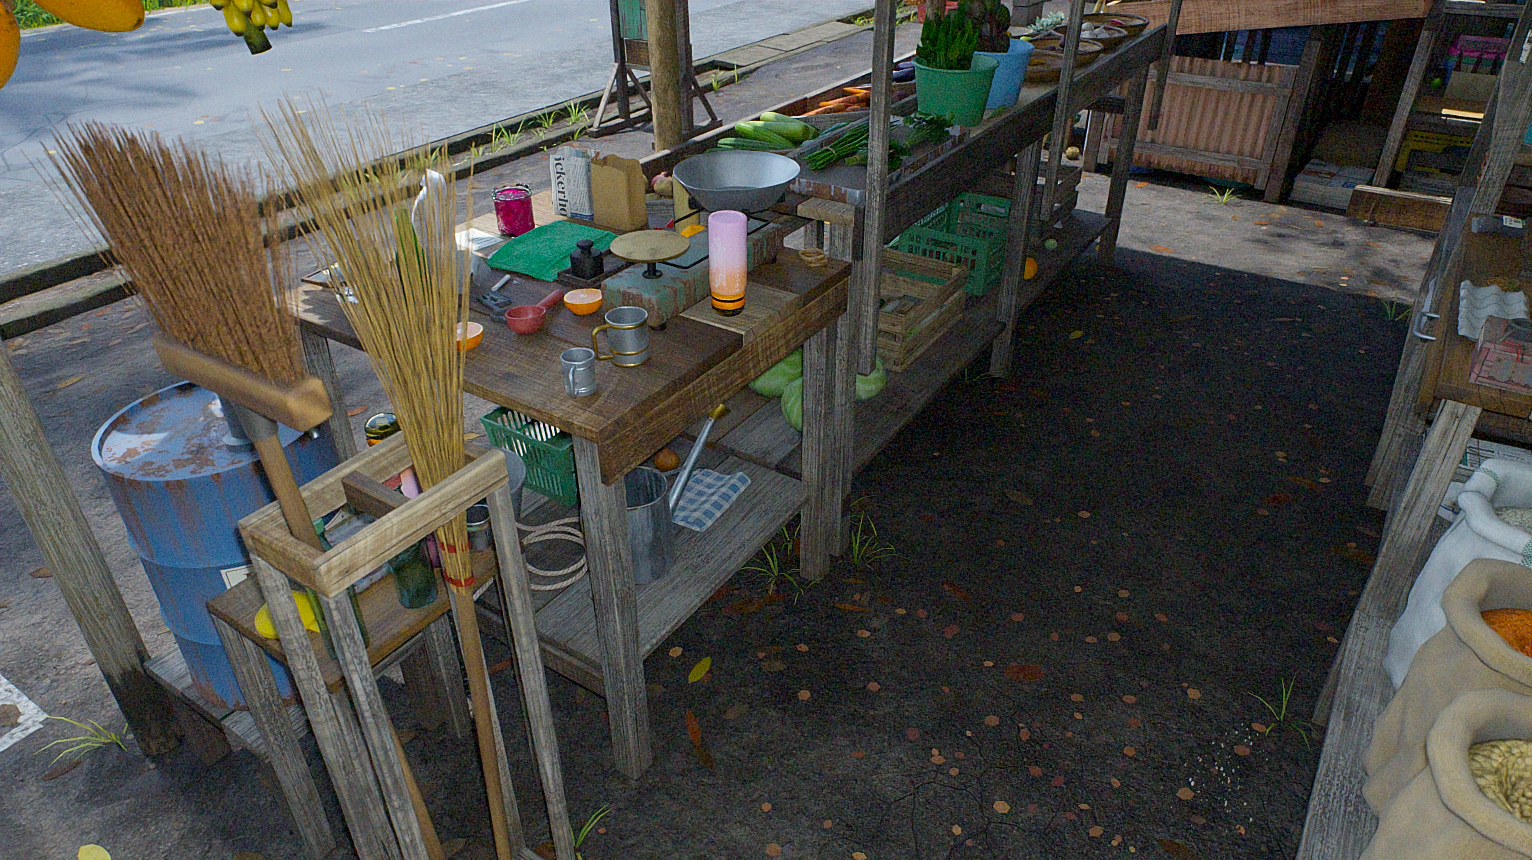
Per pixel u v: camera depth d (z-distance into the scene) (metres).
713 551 2.120
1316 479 2.774
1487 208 2.307
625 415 1.527
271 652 1.423
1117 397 3.165
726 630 2.286
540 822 1.858
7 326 3.569
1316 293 3.819
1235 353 3.410
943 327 3.123
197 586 1.599
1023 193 2.950
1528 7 3.000
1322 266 4.039
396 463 1.238
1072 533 2.579
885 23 1.787
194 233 0.856
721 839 1.824
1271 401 3.136
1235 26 4.445
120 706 1.921
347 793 1.328
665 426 1.626
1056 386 3.227
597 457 1.532
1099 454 2.889
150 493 1.502
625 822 1.856
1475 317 1.788
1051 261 3.595
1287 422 3.030
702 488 2.303
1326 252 4.164
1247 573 2.440
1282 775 1.934
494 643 2.256
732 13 8.652
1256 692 2.114
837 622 2.305
